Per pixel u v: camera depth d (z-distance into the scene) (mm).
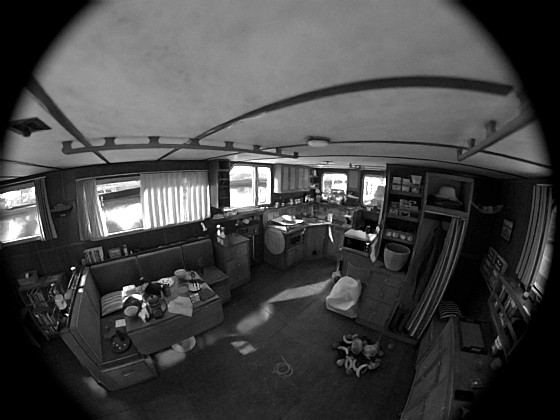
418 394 559
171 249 2024
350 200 3980
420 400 471
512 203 586
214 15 123
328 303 2129
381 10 90
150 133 660
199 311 1284
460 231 1021
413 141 661
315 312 2145
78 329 535
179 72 249
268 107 478
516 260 438
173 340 1104
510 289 354
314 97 390
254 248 3408
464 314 1047
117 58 140
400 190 1631
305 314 2116
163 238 2111
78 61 91
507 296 384
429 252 1368
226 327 1839
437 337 939
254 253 3429
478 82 111
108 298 1259
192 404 802
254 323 1947
